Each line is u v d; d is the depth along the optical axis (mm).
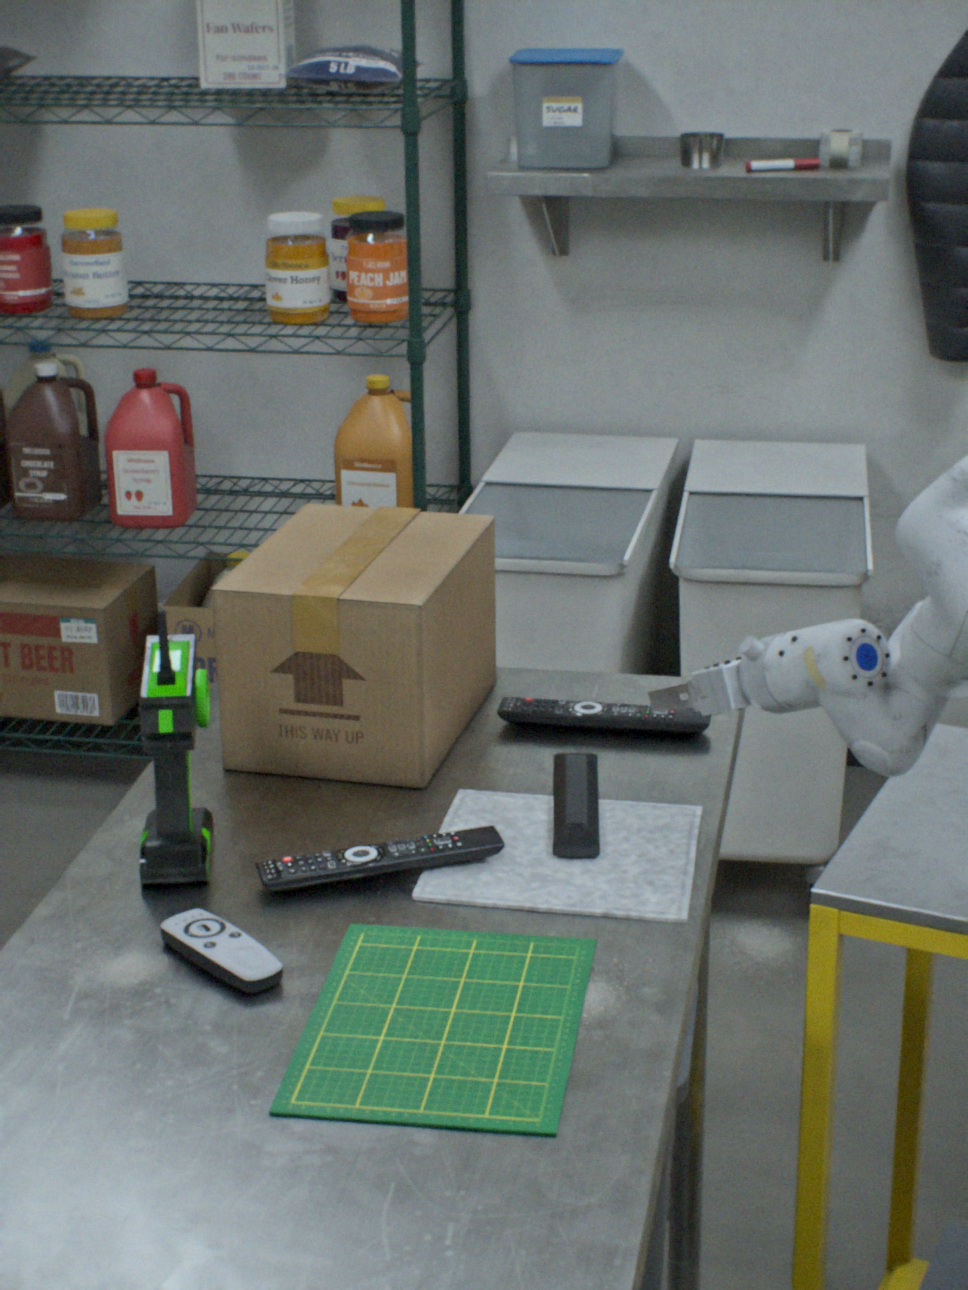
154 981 1820
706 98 4011
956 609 1731
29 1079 1680
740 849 3734
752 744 3652
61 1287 1440
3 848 4126
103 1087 1668
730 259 4110
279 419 4393
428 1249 1473
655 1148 1582
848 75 3951
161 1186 1545
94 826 4212
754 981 3619
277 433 4405
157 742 1974
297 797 2162
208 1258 1467
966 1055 3394
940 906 1947
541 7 4006
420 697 2140
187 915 1887
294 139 4180
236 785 2191
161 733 1956
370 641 2131
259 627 2157
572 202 4126
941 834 2085
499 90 4075
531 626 3641
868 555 3550
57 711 4291
